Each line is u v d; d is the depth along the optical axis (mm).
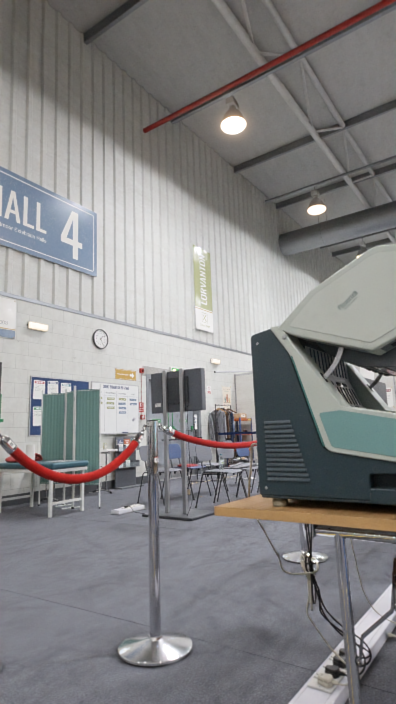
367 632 1195
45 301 7992
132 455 9036
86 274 8858
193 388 5631
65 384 8032
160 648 2041
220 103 11769
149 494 2215
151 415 10027
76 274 8652
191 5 9135
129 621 2440
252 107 11955
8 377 7183
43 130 8439
